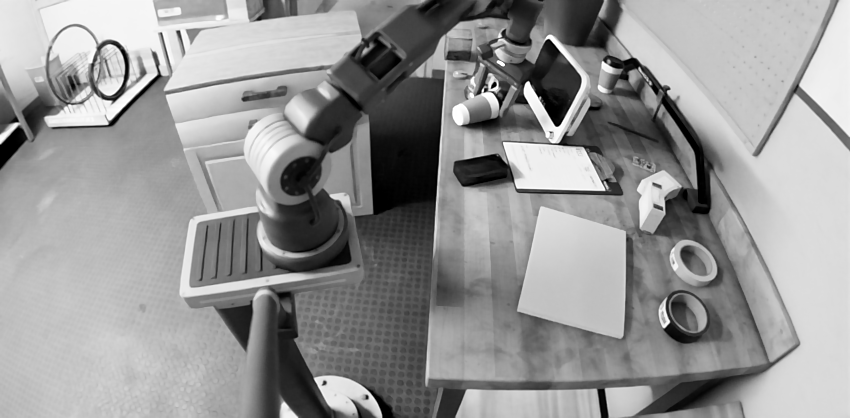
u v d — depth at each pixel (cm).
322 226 49.3
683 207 80.2
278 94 131.8
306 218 46.5
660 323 59.5
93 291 142.4
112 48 238.6
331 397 121.0
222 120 135.3
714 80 77.0
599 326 57.5
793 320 52.2
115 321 135.3
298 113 42.2
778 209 59.0
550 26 135.5
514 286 62.8
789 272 54.9
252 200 166.6
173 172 201.6
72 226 165.3
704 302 62.9
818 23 44.1
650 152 93.4
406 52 43.7
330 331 149.4
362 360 142.7
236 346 139.1
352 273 52.2
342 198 60.8
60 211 171.0
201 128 134.4
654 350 56.1
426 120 252.4
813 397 43.7
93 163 201.4
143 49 257.7
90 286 143.8
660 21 99.7
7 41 192.8
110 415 108.1
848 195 42.5
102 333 130.0
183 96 122.8
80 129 226.1
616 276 64.3
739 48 67.0
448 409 71.0
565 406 116.7
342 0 420.3
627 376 52.9
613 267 65.6
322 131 42.3
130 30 249.8
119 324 134.8
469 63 115.7
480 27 138.1
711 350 56.1
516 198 76.7
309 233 48.4
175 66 277.2
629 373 53.3
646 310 61.2
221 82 124.7
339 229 53.2
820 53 46.4
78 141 216.1
